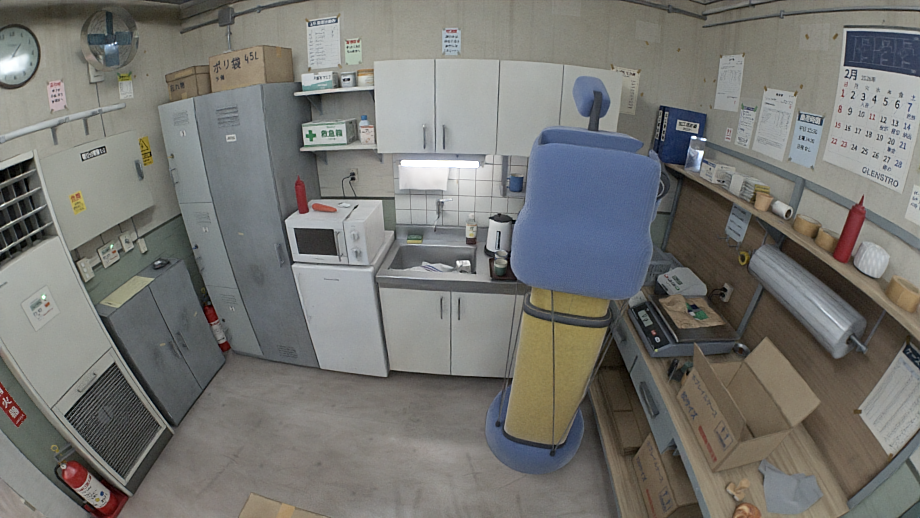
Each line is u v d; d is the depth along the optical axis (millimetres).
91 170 1086
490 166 1925
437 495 1427
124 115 1316
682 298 1323
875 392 513
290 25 1596
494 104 1498
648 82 1614
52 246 849
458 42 1620
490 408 1750
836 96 681
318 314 1876
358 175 2012
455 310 1822
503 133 1558
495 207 2040
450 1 1518
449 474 1533
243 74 1377
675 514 981
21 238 694
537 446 1490
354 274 1724
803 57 796
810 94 805
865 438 504
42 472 707
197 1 1492
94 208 1131
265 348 2098
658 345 1187
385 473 1522
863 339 600
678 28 1443
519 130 1545
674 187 1879
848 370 640
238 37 1622
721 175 1288
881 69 464
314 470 1494
